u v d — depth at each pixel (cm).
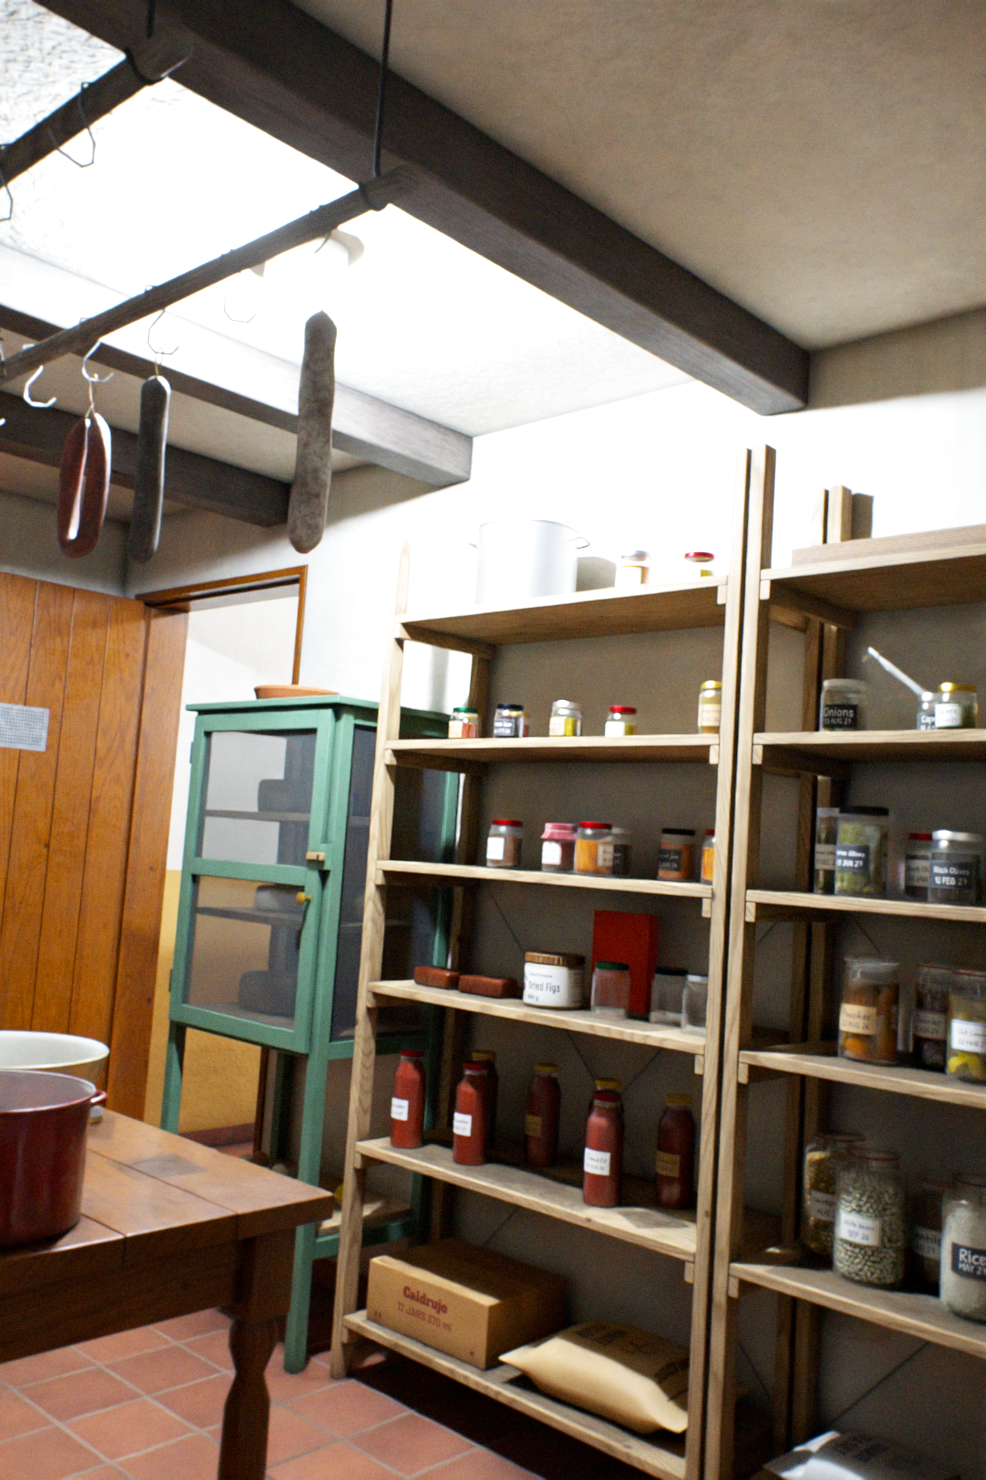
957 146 185.8
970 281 227.3
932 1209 206.6
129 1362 278.0
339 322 263.6
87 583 439.5
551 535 277.9
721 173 197.3
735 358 241.2
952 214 204.9
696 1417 213.6
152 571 437.8
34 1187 123.0
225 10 155.4
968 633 232.7
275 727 305.7
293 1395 266.9
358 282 244.2
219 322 267.7
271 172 205.8
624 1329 251.8
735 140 188.0
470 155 187.5
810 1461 207.8
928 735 199.3
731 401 275.8
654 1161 266.7
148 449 173.1
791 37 164.0
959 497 237.0
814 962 240.4
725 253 222.9
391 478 353.6
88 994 418.9
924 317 243.1
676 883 240.2
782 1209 239.0
